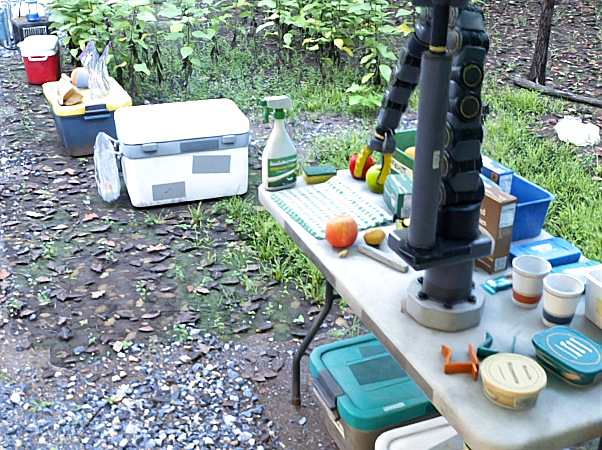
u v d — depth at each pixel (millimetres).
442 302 1515
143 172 3705
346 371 2169
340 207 2037
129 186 3761
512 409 1295
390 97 1614
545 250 1762
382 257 1763
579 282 1514
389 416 2004
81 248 3409
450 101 1383
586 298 1543
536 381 1296
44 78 5899
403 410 2017
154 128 3644
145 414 2397
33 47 5770
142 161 3677
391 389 2097
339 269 1737
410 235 1405
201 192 3862
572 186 3981
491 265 1711
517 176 1973
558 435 1246
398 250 1422
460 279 1493
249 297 3051
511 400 1284
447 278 1491
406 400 2047
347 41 6134
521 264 1614
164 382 2551
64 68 6352
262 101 2033
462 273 1488
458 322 1499
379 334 1539
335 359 2221
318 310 2960
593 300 1521
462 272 1487
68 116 4305
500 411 1290
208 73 6287
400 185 2002
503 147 4539
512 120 4922
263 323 2864
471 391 1339
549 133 4891
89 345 2720
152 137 3637
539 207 1845
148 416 2388
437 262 1435
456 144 1388
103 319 2888
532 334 1503
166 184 3775
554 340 1409
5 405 2432
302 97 5620
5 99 5516
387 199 2056
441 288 1505
